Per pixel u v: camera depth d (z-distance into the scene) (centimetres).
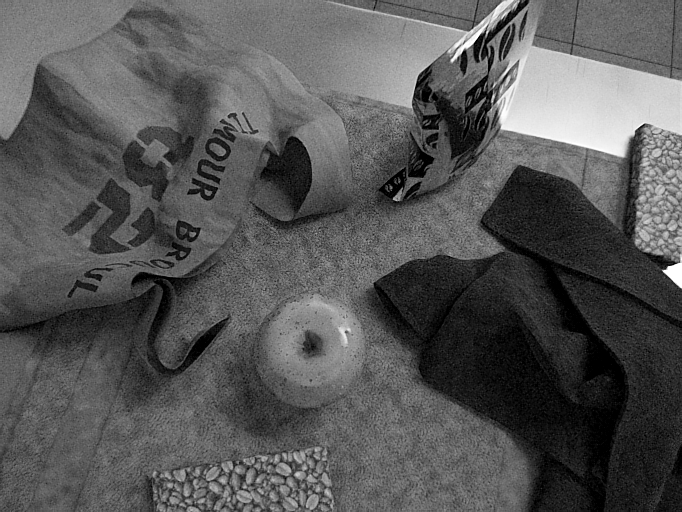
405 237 43.1
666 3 165.0
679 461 37.6
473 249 42.9
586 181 44.9
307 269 42.2
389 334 40.7
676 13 163.9
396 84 48.0
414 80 48.1
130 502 36.9
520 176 43.4
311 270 42.1
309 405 34.6
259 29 49.6
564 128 46.9
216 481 36.0
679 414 33.6
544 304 38.6
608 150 46.3
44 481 37.2
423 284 39.3
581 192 42.6
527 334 35.5
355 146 45.5
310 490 35.9
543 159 45.5
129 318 40.8
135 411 38.7
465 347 37.9
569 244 40.4
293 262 42.3
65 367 39.6
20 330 40.8
